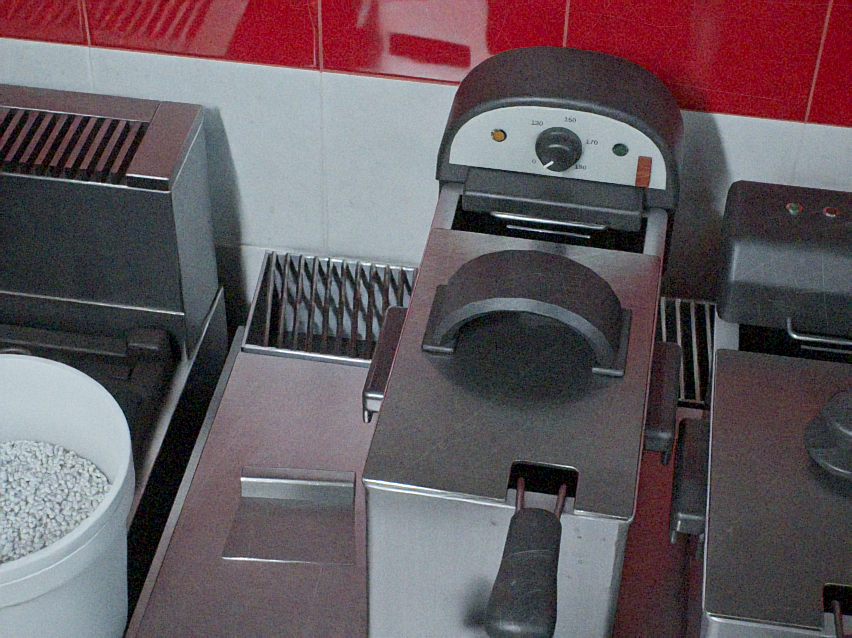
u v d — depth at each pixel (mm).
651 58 1298
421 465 978
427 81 1348
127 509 1044
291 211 1462
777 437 1035
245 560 1190
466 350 1053
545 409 1015
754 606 935
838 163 1336
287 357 1362
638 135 1129
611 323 1043
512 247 1131
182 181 1323
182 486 1335
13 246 1358
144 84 1393
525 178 1164
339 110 1380
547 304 1016
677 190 1159
